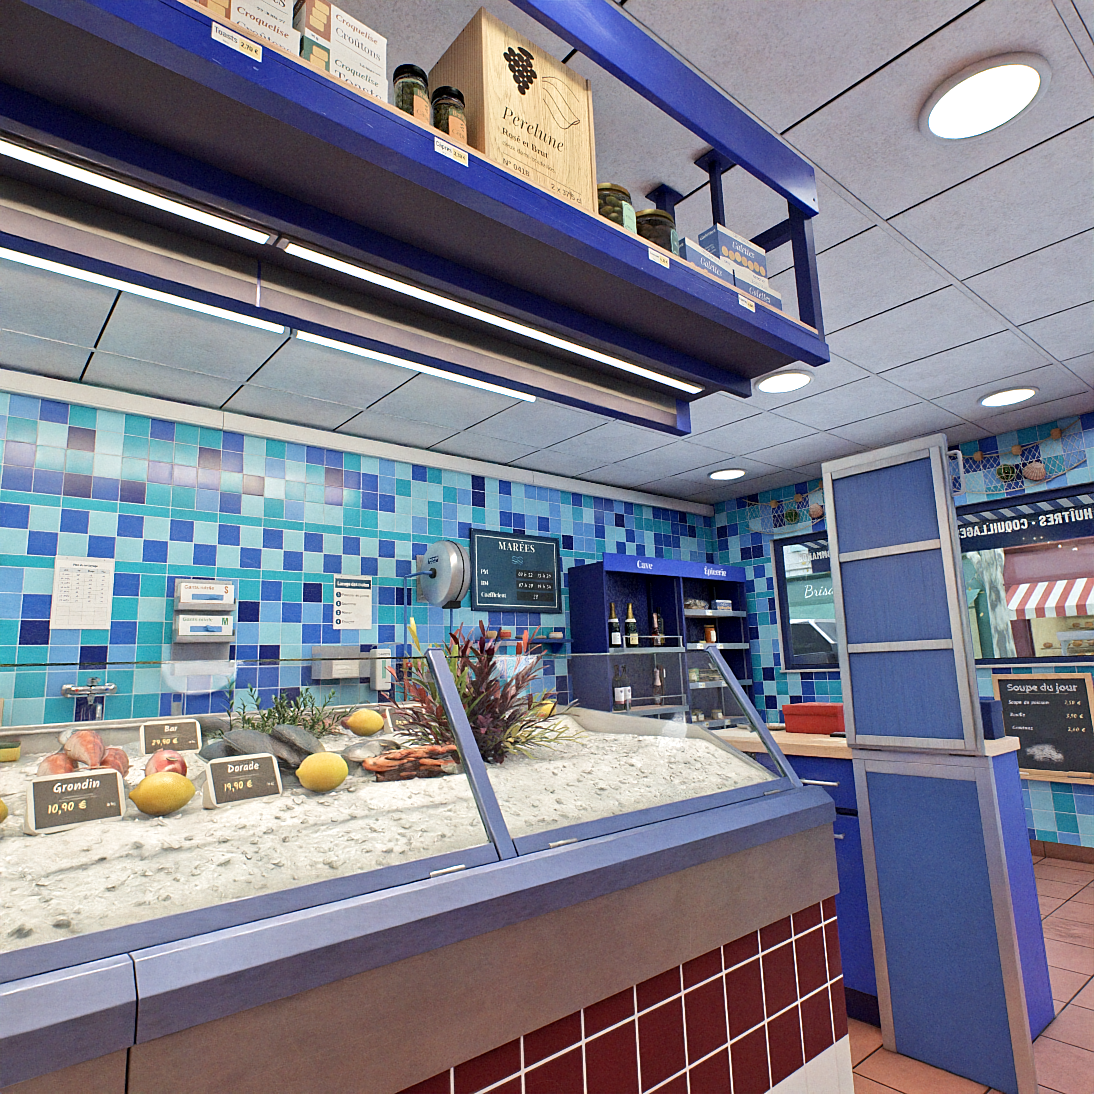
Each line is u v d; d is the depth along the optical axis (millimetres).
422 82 1063
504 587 4569
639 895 1006
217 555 3483
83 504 3154
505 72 1143
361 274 1256
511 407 3720
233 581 3512
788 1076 1171
